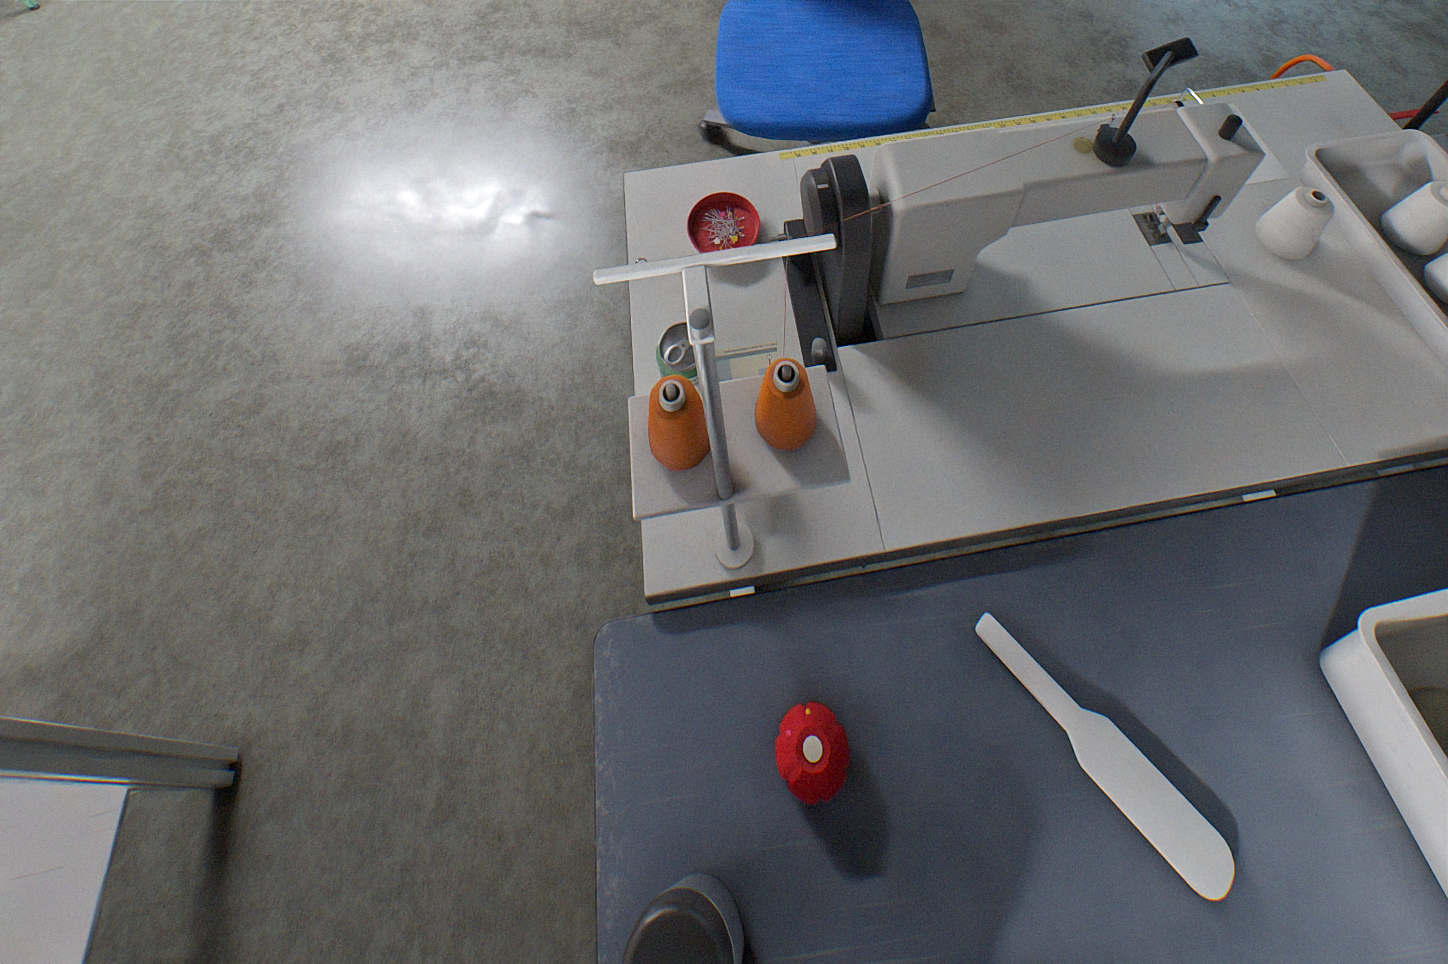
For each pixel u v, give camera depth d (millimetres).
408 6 2610
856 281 941
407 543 1517
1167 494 874
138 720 1347
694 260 508
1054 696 761
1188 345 988
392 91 2345
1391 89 2204
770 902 684
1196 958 653
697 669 798
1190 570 840
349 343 1803
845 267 917
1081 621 813
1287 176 1155
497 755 1297
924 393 960
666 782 740
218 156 2198
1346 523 865
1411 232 1039
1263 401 938
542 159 2148
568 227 1995
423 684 1366
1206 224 991
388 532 1531
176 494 1594
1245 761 735
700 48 2421
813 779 711
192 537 1538
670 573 840
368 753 1305
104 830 1088
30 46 2545
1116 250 1084
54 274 1957
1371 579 828
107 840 1081
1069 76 2283
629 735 764
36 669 1402
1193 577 836
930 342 1004
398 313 1849
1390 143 1135
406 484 1590
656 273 506
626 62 2391
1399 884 677
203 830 1248
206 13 2625
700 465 727
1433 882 677
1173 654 791
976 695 775
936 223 906
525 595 1451
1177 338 995
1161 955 655
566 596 1447
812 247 513
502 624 1421
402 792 1270
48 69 2467
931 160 924
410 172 2134
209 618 1445
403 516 1550
